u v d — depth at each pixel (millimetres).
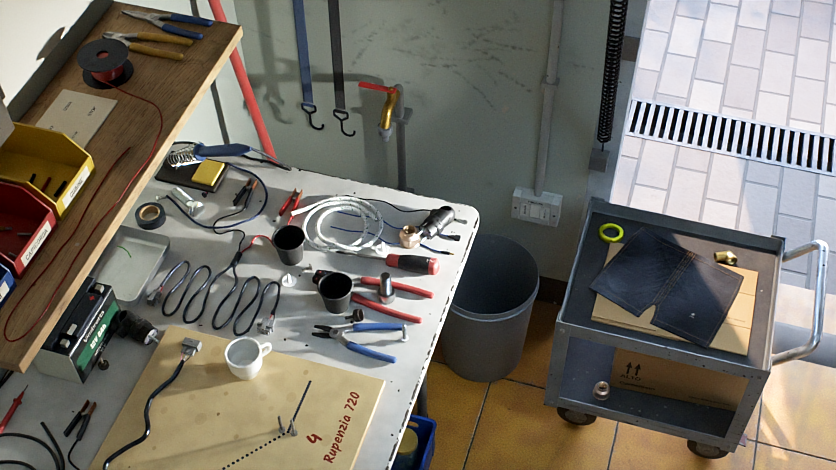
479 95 2379
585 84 2262
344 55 2411
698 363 2200
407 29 2296
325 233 2004
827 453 2578
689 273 2347
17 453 1711
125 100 1721
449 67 2342
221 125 2479
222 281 1933
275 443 1700
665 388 2468
